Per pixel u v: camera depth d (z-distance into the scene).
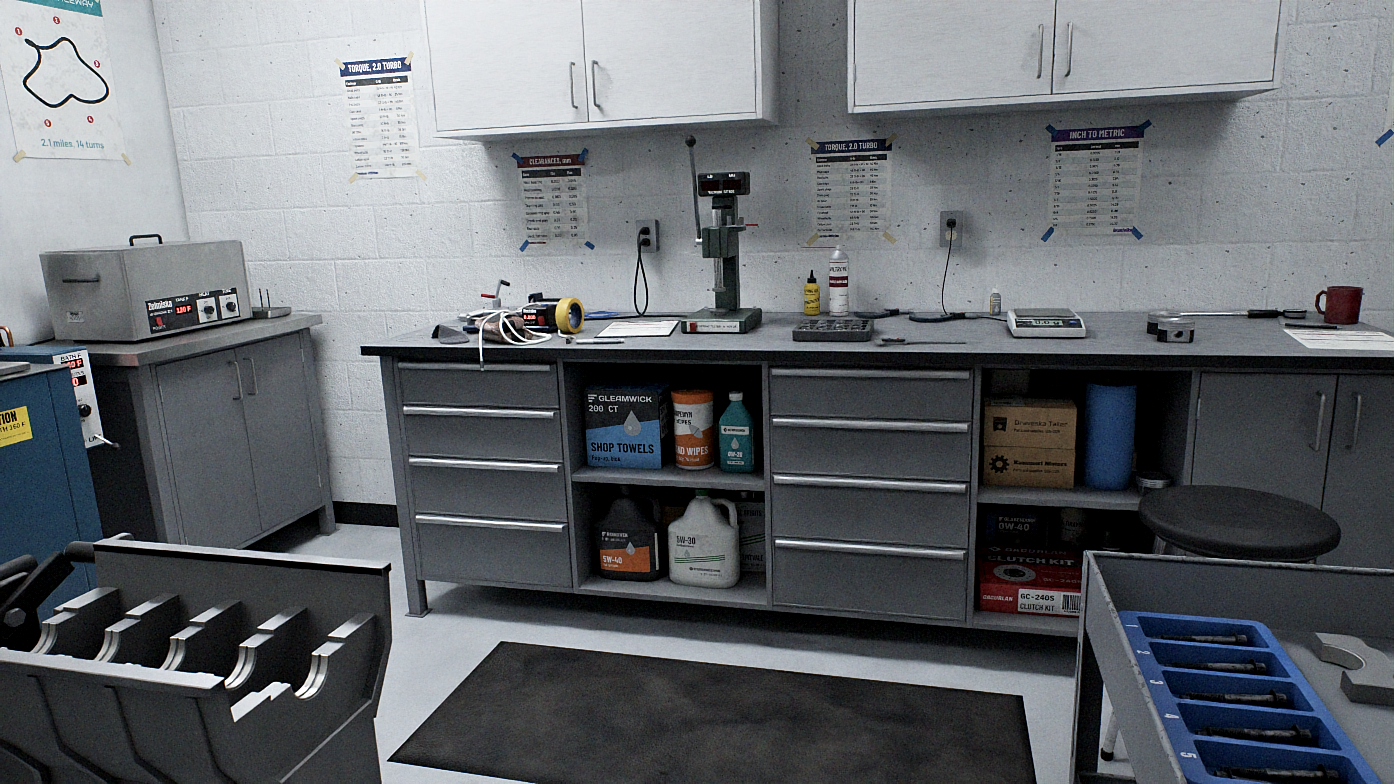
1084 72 2.392
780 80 2.910
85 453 2.589
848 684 2.386
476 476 2.722
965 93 2.479
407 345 2.652
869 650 2.580
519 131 2.840
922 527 2.394
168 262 2.991
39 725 0.841
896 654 2.553
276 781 0.838
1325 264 2.625
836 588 2.497
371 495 3.697
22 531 2.414
